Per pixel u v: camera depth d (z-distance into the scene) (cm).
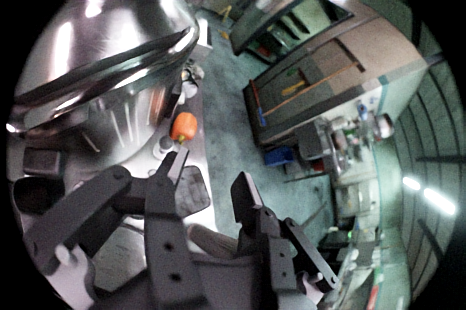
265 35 258.9
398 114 108.4
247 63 253.8
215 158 140.6
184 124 35.7
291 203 203.2
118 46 6.0
